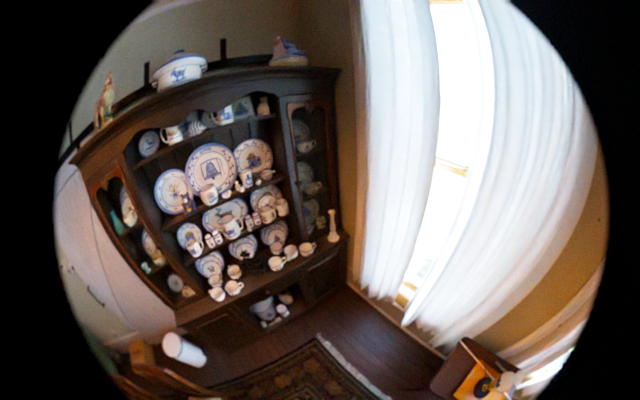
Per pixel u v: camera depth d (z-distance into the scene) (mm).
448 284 781
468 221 512
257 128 945
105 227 326
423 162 664
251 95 815
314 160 1323
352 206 1325
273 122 893
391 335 1321
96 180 236
